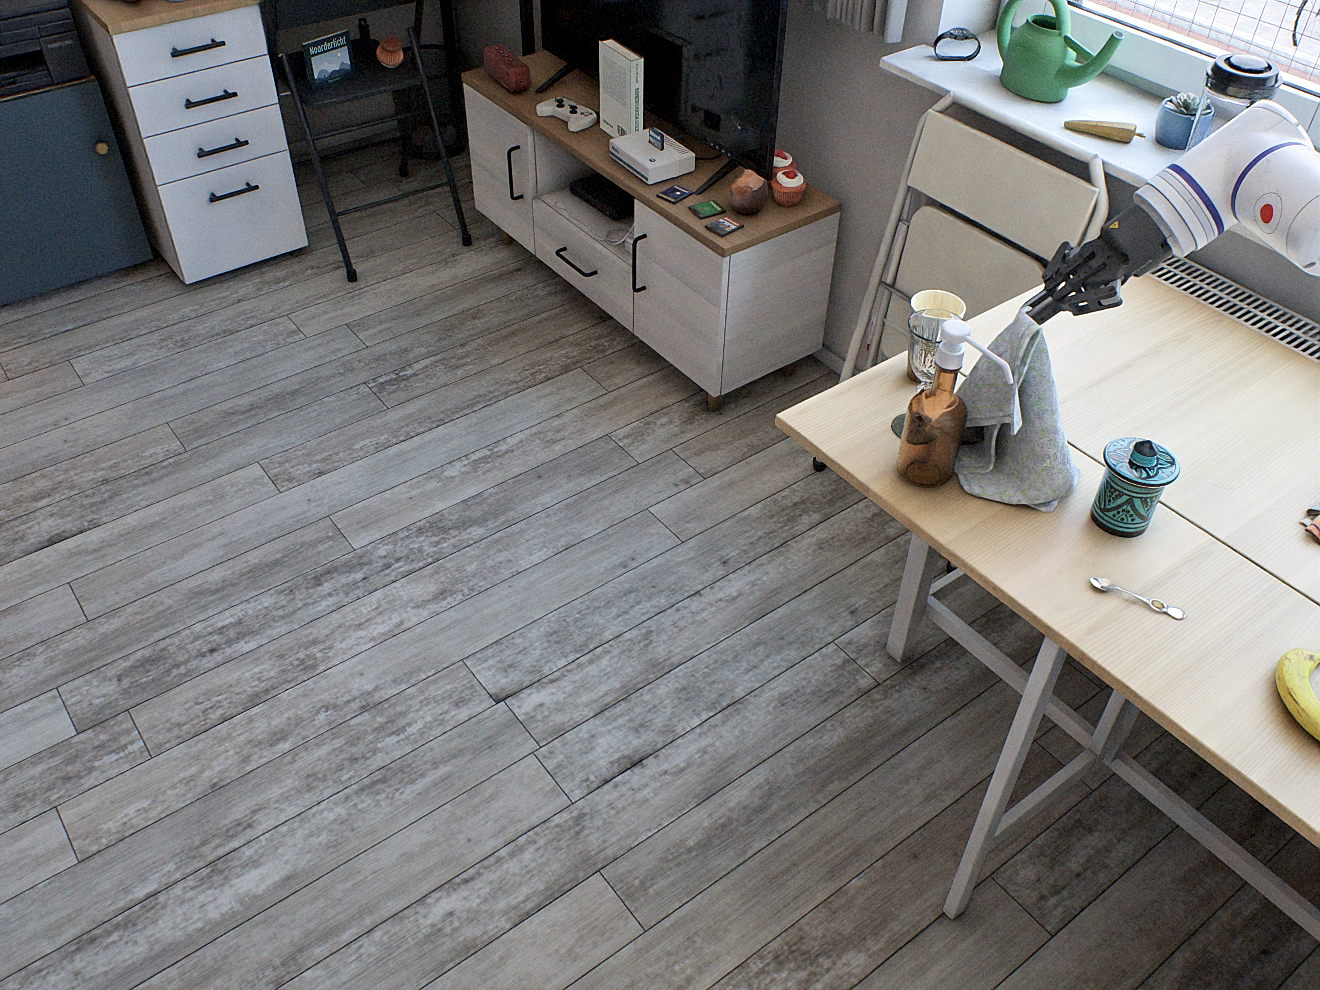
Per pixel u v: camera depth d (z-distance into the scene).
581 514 2.547
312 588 2.375
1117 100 2.123
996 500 1.504
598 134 2.815
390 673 2.215
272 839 1.952
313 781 2.036
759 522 2.536
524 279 3.250
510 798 2.016
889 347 2.439
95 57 2.930
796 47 2.610
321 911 1.858
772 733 2.124
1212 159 1.296
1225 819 2.003
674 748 2.097
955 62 2.242
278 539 2.478
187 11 2.754
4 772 2.042
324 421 2.775
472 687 2.193
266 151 3.079
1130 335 1.792
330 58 3.070
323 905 1.866
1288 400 1.675
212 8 2.785
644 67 2.733
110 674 2.205
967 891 1.809
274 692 2.178
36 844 1.939
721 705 2.169
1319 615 1.368
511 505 2.566
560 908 1.867
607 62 2.701
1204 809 2.017
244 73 2.929
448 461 2.672
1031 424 1.450
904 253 2.318
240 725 2.122
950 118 2.138
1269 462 1.572
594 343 3.026
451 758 2.075
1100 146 1.983
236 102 2.958
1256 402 1.670
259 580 2.390
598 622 2.317
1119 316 1.830
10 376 2.890
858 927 1.849
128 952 1.804
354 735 2.109
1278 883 1.752
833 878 1.912
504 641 2.277
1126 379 1.707
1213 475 1.551
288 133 3.728
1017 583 1.402
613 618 2.325
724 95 2.535
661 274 2.669
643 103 2.795
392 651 2.255
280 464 2.657
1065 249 1.412
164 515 2.528
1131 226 1.333
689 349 2.700
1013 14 2.150
